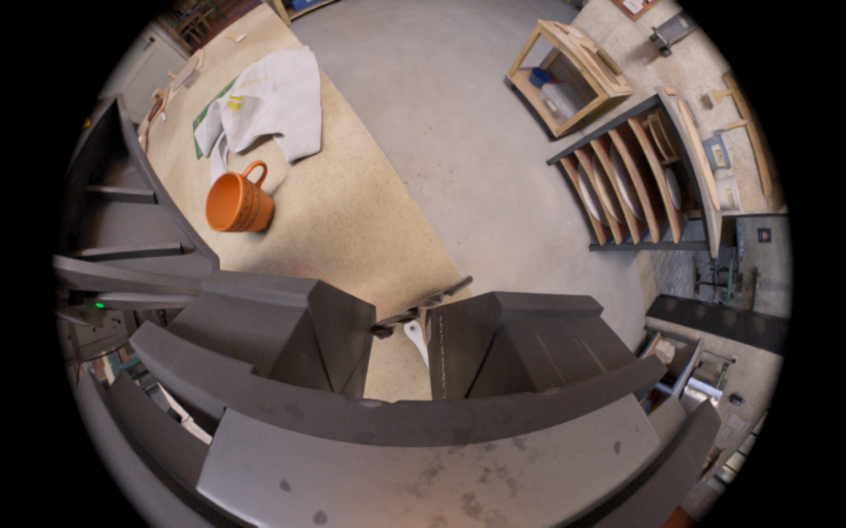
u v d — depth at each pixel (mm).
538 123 1069
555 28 420
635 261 1212
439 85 1006
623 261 1196
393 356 307
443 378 63
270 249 281
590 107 624
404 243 296
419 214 295
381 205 290
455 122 1036
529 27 978
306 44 876
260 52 228
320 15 828
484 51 995
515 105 1049
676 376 900
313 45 885
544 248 1128
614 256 1184
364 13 874
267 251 281
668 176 450
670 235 1262
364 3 849
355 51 931
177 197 246
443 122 1031
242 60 223
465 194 1072
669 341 998
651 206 607
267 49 230
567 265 1150
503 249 1109
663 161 438
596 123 919
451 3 909
